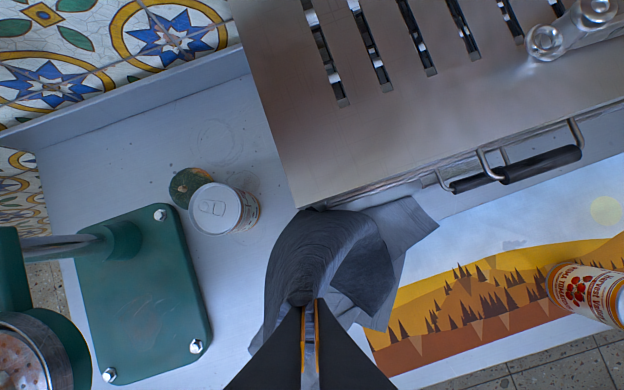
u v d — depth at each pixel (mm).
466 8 151
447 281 440
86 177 504
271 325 156
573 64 144
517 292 431
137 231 459
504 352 426
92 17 333
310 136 150
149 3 340
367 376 82
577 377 1214
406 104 148
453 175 422
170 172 494
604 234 431
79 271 465
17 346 250
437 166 284
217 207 374
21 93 408
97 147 509
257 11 160
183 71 438
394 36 153
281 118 153
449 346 431
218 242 475
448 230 448
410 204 452
